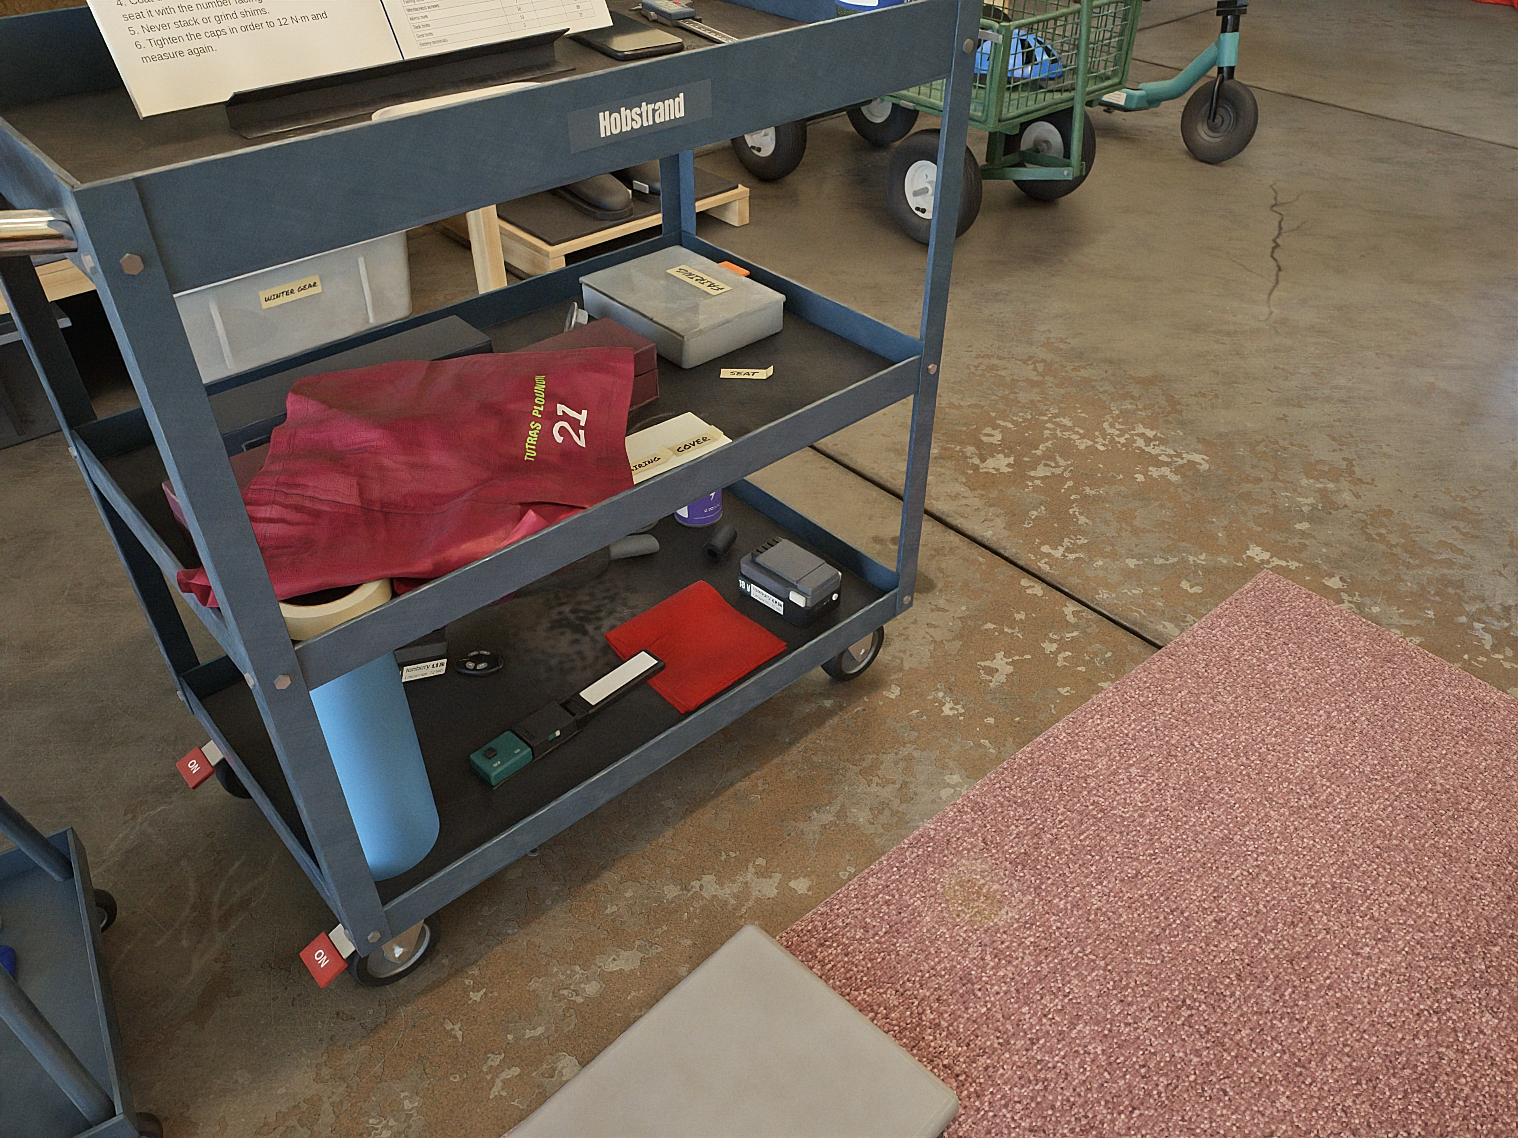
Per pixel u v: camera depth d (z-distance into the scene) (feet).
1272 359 7.385
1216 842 4.300
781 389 3.994
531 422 3.504
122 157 2.704
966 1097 3.525
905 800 4.475
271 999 3.793
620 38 3.493
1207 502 6.101
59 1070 3.018
